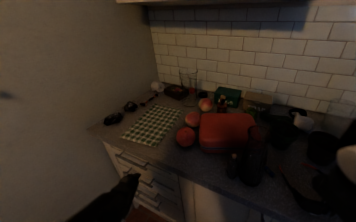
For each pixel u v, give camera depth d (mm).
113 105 870
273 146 621
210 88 1046
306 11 650
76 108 692
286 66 783
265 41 769
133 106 850
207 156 581
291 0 606
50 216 676
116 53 826
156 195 817
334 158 501
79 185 772
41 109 579
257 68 849
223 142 553
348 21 612
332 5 610
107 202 312
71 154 709
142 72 1033
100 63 755
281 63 786
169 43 1014
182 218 863
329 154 488
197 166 544
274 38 748
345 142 296
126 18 842
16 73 502
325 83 746
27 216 600
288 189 470
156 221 1123
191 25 892
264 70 838
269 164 548
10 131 514
